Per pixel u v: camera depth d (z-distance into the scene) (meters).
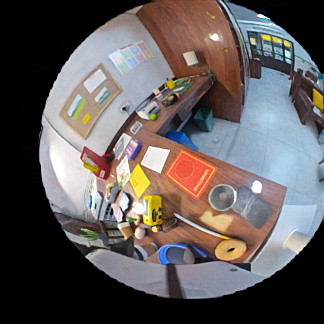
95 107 0.409
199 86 0.625
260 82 1.531
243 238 0.122
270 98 1.155
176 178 0.294
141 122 0.646
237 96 0.821
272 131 0.890
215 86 0.869
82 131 0.358
